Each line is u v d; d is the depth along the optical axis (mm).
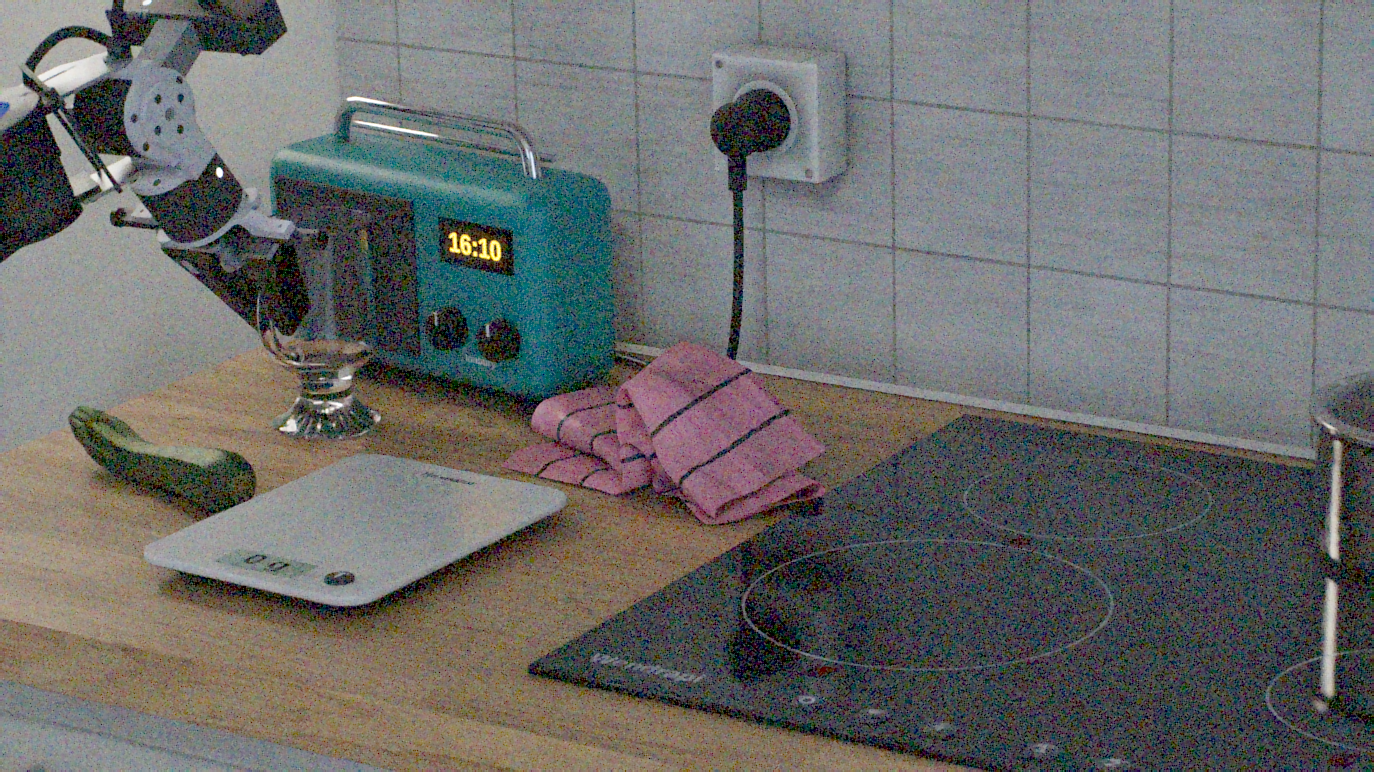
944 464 2439
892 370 2600
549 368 2553
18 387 3054
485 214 2543
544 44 2682
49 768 2321
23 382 3050
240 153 2867
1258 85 2399
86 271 2982
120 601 2260
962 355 2567
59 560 2331
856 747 2021
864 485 2404
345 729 2119
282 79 2827
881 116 2551
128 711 2262
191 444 2540
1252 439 2468
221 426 2575
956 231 2544
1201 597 2201
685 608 2207
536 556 2315
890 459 2452
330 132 2816
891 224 2570
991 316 2547
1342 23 2358
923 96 2530
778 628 2172
